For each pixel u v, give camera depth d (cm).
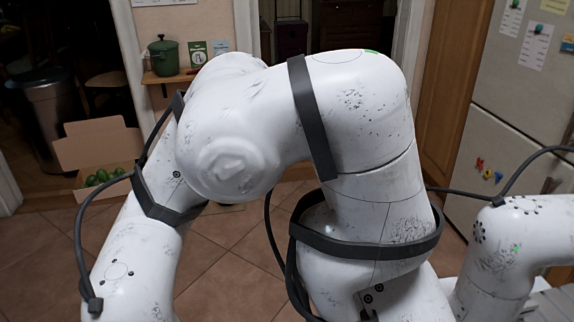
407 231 26.8
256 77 23.2
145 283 31.3
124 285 30.2
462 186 177.4
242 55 31.1
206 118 21.5
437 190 46.7
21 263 175.0
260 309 151.8
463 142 173.0
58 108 224.9
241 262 174.6
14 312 150.8
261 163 22.4
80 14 491.1
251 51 185.3
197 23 175.0
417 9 190.4
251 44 183.6
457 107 182.9
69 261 176.1
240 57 30.3
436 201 212.7
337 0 360.1
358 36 382.8
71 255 179.6
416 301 32.7
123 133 230.1
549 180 119.4
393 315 32.8
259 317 148.5
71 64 478.7
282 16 396.9
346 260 27.7
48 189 229.4
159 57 165.1
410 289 33.0
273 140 22.2
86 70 453.0
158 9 168.6
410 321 32.3
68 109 230.3
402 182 24.6
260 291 159.8
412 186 25.4
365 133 22.0
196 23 174.9
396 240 26.9
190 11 171.7
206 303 154.7
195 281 165.0
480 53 161.3
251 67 28.6
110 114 331.3
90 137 224.3
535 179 132.2
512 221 37.2
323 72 21.7
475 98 160.9
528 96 131.4
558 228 36.4
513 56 136.3
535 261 37.2
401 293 33.1
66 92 224.9
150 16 169.5
